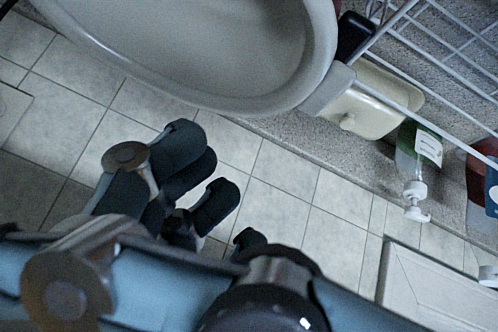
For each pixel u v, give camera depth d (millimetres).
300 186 565
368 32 316
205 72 388
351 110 514
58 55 478
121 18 371
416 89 506
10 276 65
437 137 575
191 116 528
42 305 61
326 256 544
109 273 60
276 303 53
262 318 53
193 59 391
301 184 567
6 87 433
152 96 514
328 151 592
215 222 152
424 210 636
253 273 62
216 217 152
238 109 374
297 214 547
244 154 543
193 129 128
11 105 429
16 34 464
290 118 583
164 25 394
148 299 60
